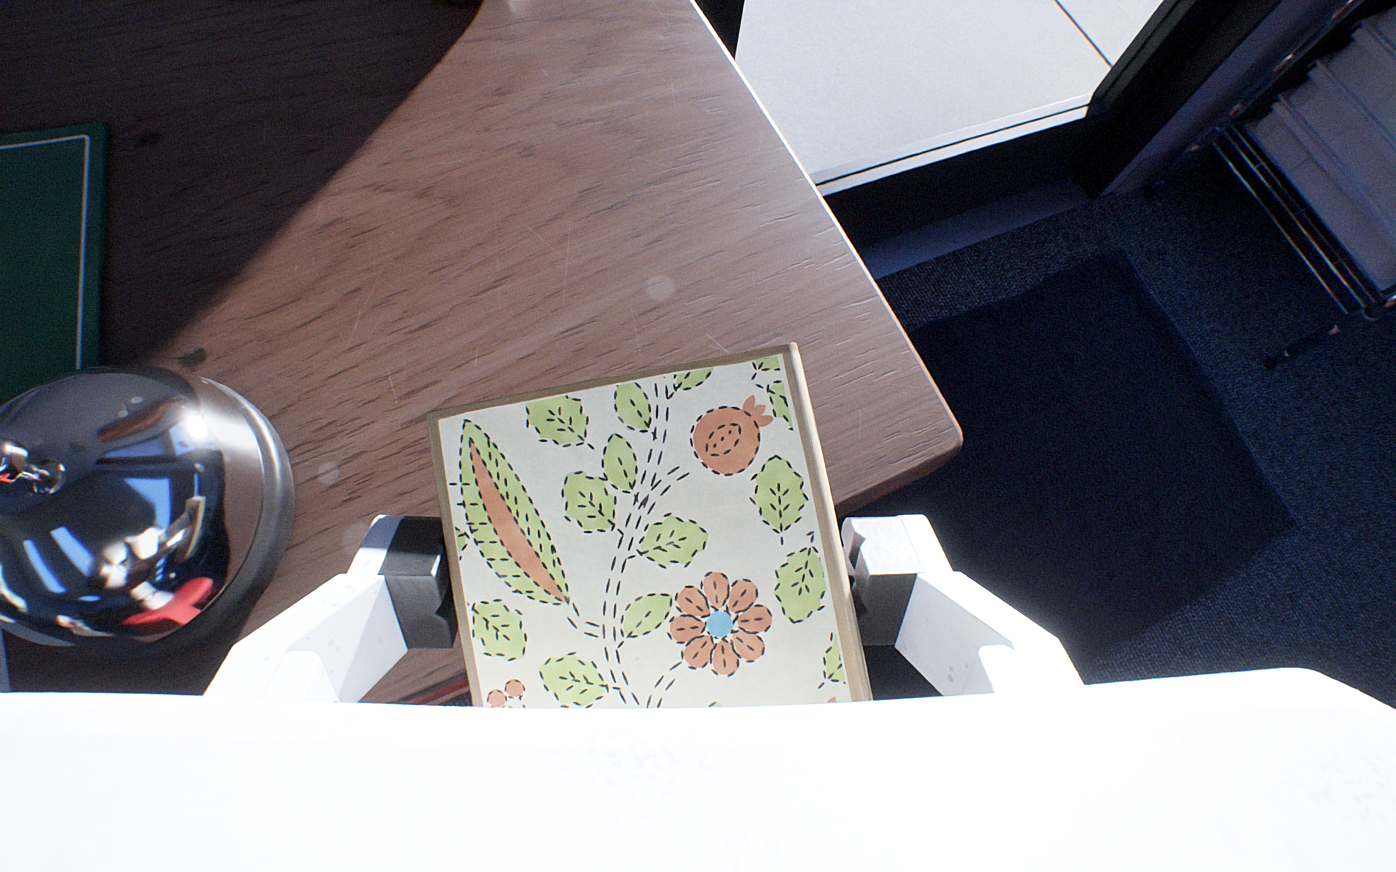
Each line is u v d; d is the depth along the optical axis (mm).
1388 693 1028
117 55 243
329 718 75
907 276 1193
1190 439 1139
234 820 64
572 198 238
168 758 68
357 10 260
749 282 233
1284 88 1204
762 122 256
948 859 64
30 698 74
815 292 234
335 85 246
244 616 184
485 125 245
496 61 256
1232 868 63
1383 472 1164
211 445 165
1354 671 1035
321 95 244
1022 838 66
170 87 240
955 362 1140
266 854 61
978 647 104
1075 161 1239
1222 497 1109
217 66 245
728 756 74
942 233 1225
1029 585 1029
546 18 265
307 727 73
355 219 228
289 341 212
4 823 62
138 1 252
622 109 253
